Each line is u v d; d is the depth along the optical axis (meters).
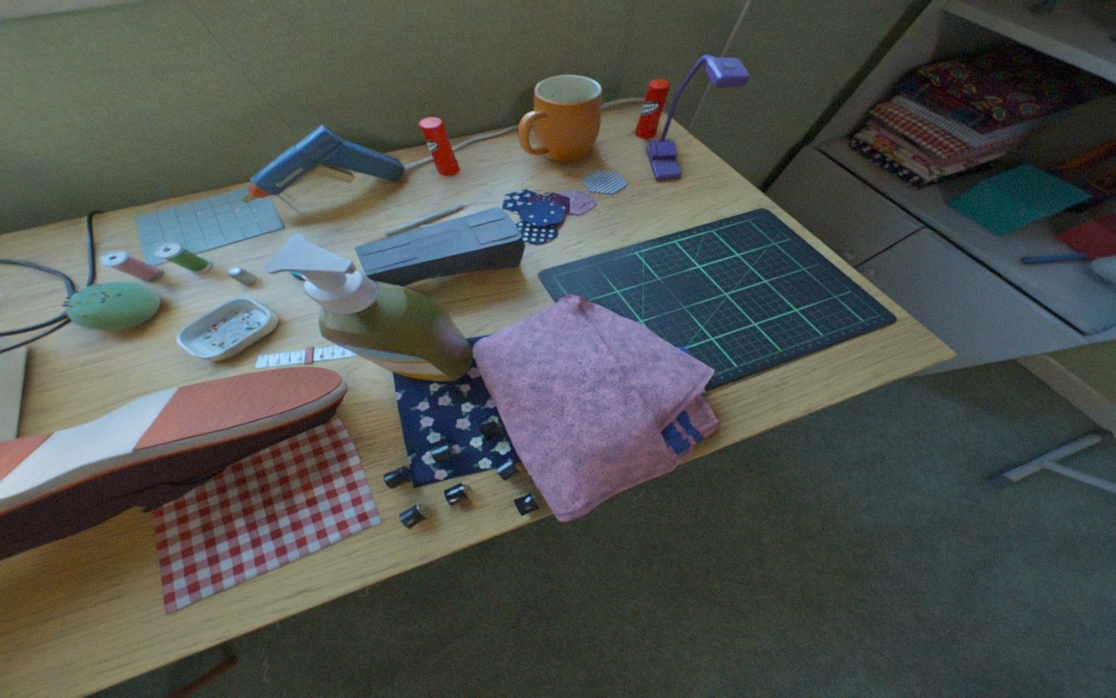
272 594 0.271
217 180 0.576
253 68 0.458
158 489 0.255
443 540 0.287
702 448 0.319
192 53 0.426
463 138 0.528
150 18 0.388
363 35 0.464
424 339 0.244
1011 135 0.756
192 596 0.270
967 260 0.793
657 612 0.825
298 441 0.322
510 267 0.407
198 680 0.707
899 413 1.040
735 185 0.479
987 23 0.633
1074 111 0.795
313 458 0.315
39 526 0.237
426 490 0.304
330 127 0.558
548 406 0.277
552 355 0.299
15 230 0.544
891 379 0.350
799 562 0.869
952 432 1.014
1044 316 0.725
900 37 0.785
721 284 0.400
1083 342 0.697
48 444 0.266
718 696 0.758
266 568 0.277
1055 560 0.870
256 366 0.357
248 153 0.553
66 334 0.376
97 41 0.391
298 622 0.819
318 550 0.284
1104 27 0.601
